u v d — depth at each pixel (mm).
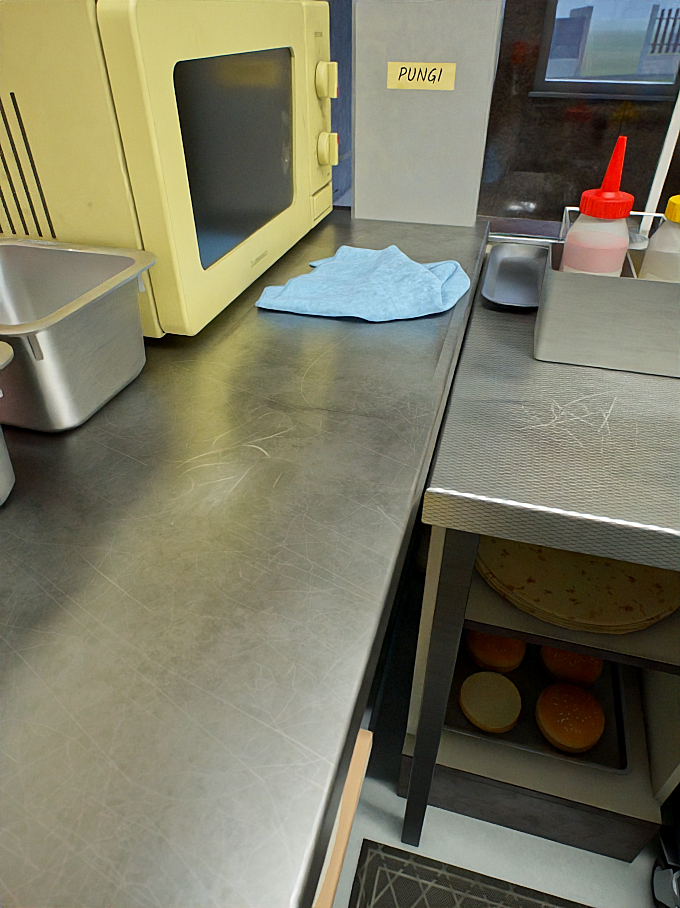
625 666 1026
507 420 535
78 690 275
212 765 247
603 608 722
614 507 441
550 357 619
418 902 872
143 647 294
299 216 752
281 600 317
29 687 276
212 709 267
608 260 563
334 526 362
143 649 293
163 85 433
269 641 296
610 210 542
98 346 437
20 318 529
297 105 686
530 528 453
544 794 860
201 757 250
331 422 454
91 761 249
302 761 249
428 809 979
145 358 510
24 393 409
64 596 319
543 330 604
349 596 319
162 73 429
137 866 218
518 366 617
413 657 1212
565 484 463
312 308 601
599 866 911
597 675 972
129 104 423
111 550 347
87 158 456
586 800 851
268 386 498
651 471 476
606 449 500
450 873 902
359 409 469
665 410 548
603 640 711
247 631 301
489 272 799
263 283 686
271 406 473
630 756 882
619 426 527
